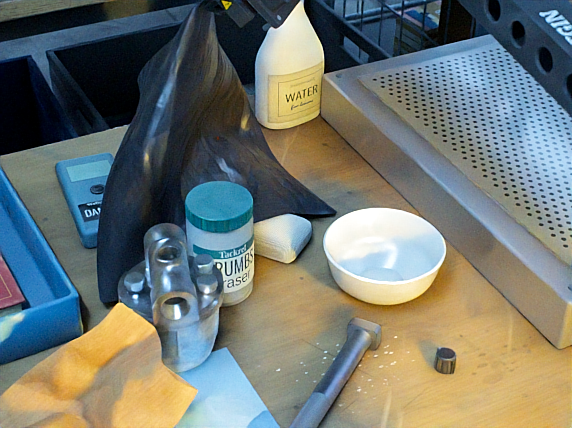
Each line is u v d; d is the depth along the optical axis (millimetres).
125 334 845
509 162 1069
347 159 1176
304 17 1163
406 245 1020
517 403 889
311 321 964
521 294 966
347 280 946
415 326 962
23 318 894
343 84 1193
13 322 891
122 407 818
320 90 1225
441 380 908
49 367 847
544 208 1008
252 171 1091
